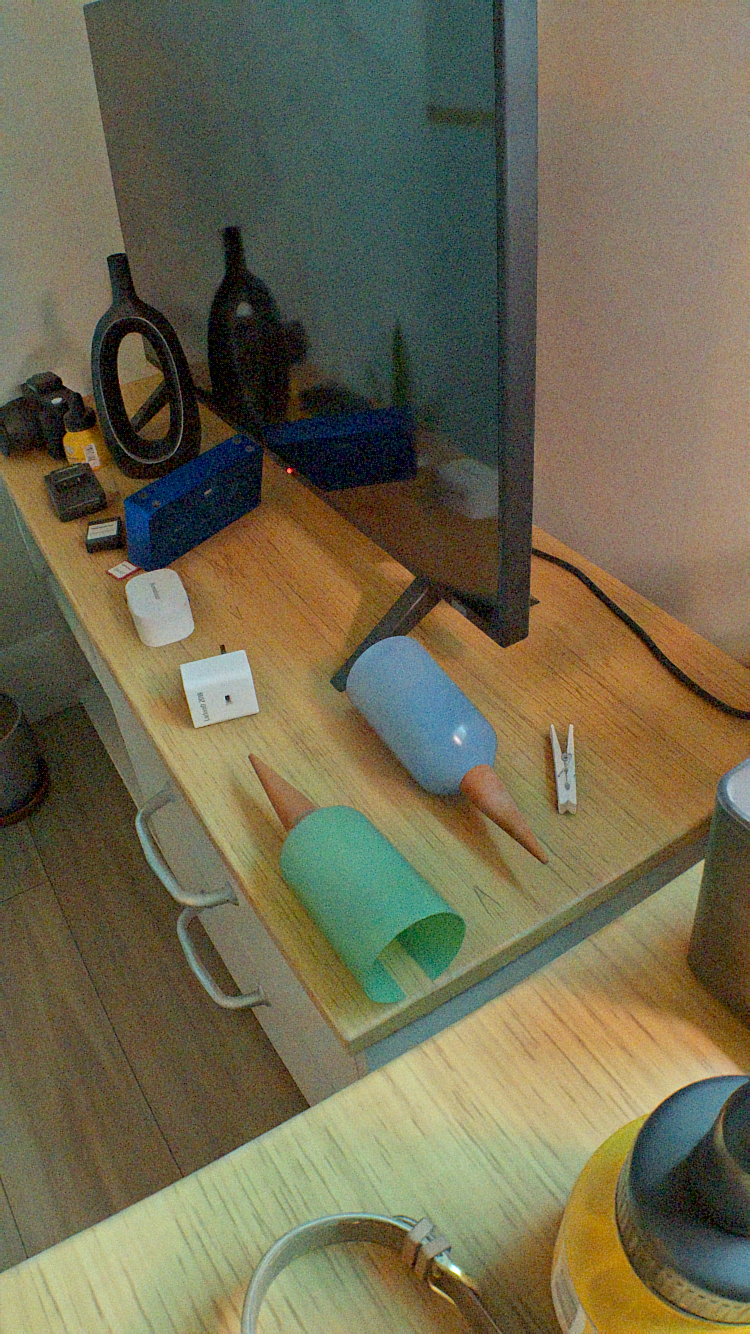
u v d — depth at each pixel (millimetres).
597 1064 200
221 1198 180
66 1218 824
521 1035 207
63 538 878
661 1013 209
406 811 580
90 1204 836
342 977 489
